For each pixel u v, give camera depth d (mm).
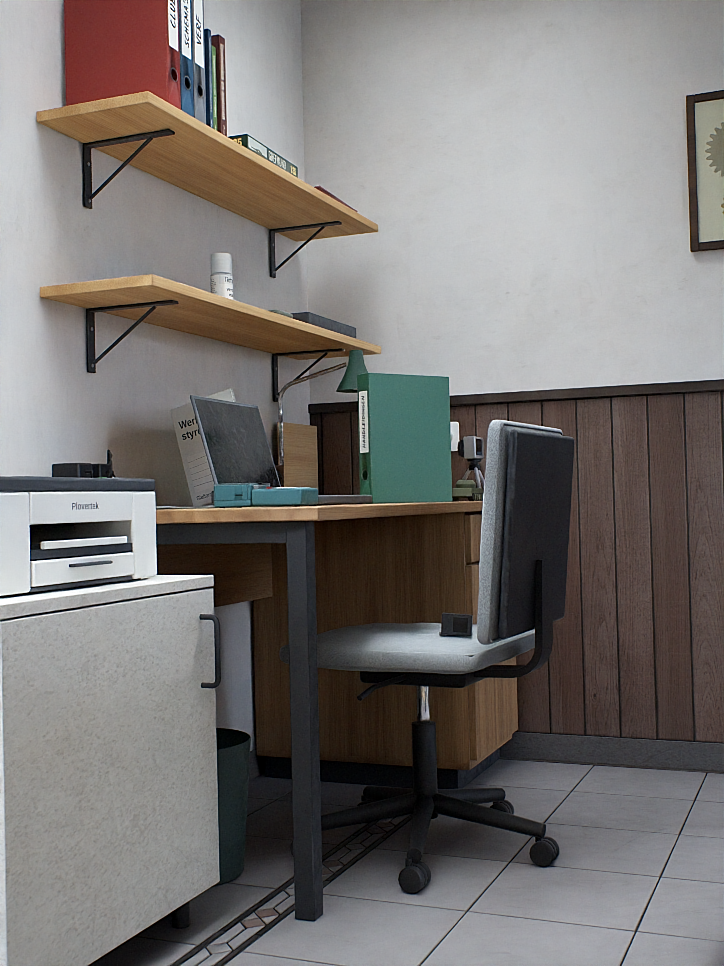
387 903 2147
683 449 3142
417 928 2019
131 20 2385
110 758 1775
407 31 3466
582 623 3245
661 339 3173
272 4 3418
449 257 3409
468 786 3005
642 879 2247
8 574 1660
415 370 3447
